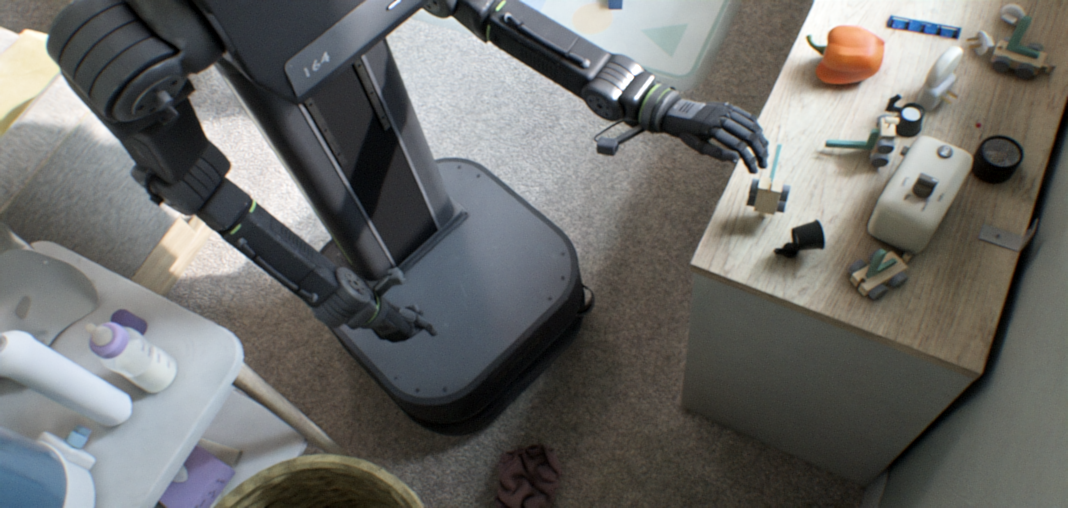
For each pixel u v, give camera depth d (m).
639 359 1.717
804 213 1.127
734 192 1.157
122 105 0.750
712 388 1.485
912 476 1.249
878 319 1.044
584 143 1.984
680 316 1.747
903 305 1.048
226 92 2.226
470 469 1.662
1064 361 0.773
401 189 1.446
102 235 1.584
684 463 1.607
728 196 1.155
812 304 1.065
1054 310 0.869
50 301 1.256
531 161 1.982
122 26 0.737
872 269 1.027
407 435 1.713
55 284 1.256
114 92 0.735
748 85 1.993
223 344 1.208
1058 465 0.684
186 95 0.856
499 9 1.140
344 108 1.222
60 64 0.748
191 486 1.467
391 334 1.344
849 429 1.342
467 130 2.052
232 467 1.527
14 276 1.226
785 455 1.586
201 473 1.475
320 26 0.847
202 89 2.244
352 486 1.220
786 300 1.074
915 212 1.013
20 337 0.968
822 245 1.059
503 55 2.147
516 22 1.124
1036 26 1.211
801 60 1.244
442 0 1.138
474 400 1.511
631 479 1.607
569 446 1.654
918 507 1.126
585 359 1.734
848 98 1.201
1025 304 0.997
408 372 1.507
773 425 1.494
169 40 0.748
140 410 1.178
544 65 1.141
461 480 1.654
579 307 1.671
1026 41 1.202
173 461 1.141
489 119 2.058
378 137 1.317
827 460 1.512
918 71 1.205
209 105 2.214
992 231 1.074
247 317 1.897
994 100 1.165
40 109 1.425
